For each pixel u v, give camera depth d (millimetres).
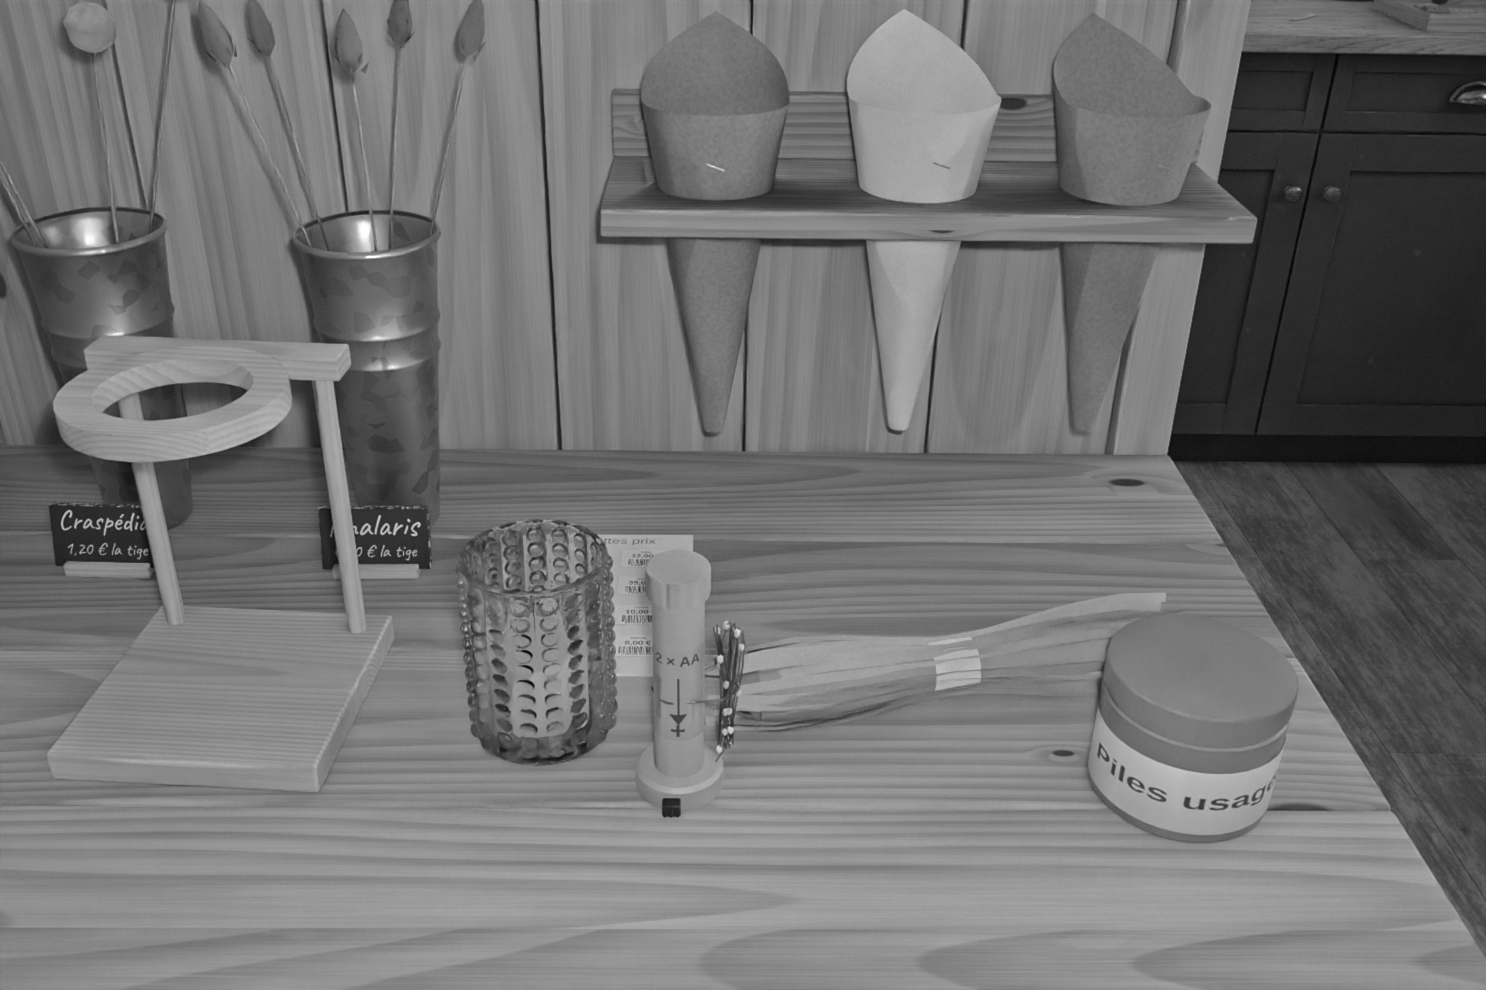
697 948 571
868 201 788
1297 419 2900
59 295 768
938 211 773
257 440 983
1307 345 2819
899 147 770
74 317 775
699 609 606
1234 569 843
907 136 764
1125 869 615
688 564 604
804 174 835
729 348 850
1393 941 580
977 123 767
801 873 610
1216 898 600
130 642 757
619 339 949
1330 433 2917
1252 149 2623
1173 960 569
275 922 580
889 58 823
